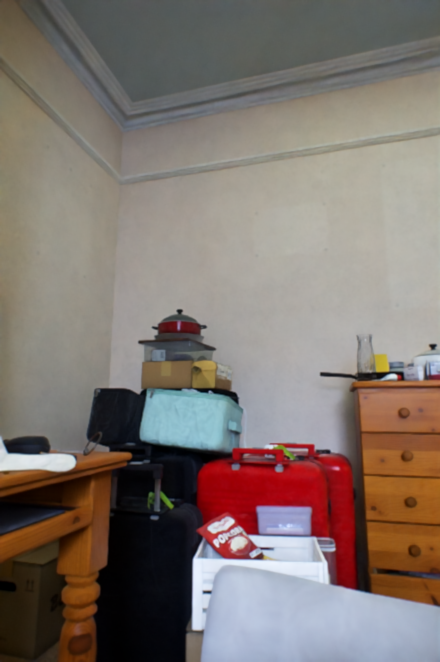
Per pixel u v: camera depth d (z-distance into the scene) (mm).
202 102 2763
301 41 2315
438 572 1543
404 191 2333
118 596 1274
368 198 2381
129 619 1252
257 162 2606
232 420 1655
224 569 659
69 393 2241
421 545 1573
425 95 2400
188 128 2806
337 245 2381
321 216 2438
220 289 2529
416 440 1642
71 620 769
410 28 2235
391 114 2435
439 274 2202
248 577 638
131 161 2885
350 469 1639
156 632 1224
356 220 2377
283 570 1055
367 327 2253
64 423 2189
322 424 2226
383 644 530
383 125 2436
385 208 2344
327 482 1475
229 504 1451
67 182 2321
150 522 1290
